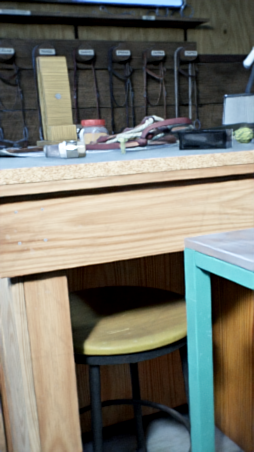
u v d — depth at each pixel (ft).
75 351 3.183
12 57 8.989
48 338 2.846
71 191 2.645
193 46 10.446
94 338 3.253
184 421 4.181
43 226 2.625
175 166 2.782
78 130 5.624
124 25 9.871
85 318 3.611
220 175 2.914
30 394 2.874
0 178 2.424
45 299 2.790
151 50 9.721
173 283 4.932
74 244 2.713
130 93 9.945
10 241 2.573
